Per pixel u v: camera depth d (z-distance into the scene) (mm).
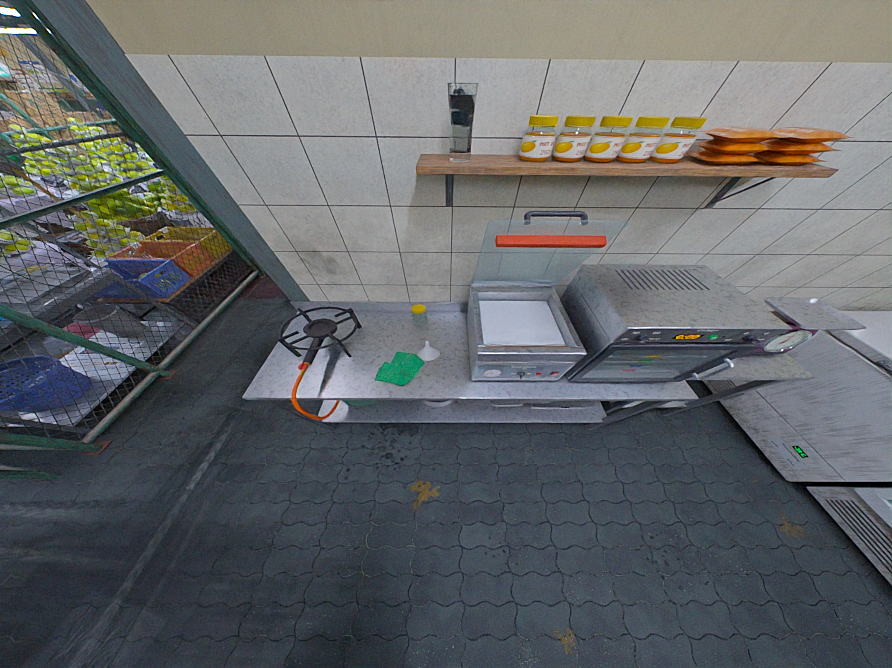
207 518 1276
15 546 1195
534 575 1138
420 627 1028
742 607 1074
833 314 953
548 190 771
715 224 872
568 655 981
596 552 1196
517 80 559
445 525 1264
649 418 1673
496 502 1334
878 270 1062
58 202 1357
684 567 1161
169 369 1924
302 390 962
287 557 1175
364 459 1480
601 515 1298
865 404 1115
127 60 534
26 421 1295
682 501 1344
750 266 1043
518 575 1138
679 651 990
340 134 646
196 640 1000
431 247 958
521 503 1332
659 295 761
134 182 1700
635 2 469
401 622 1037
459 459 1484
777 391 1413
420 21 488
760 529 1262
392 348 1116
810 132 558
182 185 1961
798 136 562
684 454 1513
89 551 1184
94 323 1747
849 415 1160
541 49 520
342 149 676
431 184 755
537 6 473
